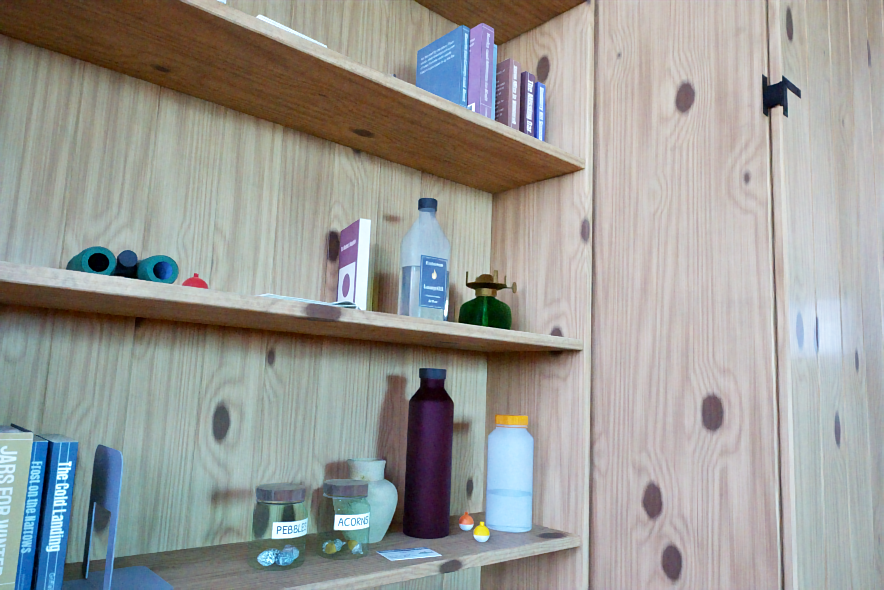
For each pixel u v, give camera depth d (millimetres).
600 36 1341
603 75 1323
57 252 890
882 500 1232
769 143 1058
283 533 878
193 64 925
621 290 1229
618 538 1171
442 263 1166
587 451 1210
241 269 1063
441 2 1356
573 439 1224
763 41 1078
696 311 1111
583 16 1330
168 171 997
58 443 715
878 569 1189
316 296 1151
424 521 1100
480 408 1395
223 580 824
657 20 1241
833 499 1069
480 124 1092
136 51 895
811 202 1110
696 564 1058
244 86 987
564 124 1334
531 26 1430
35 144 882
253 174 1089
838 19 1273
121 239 945
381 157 1266
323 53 895
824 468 1054
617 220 1255
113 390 923
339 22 1228
